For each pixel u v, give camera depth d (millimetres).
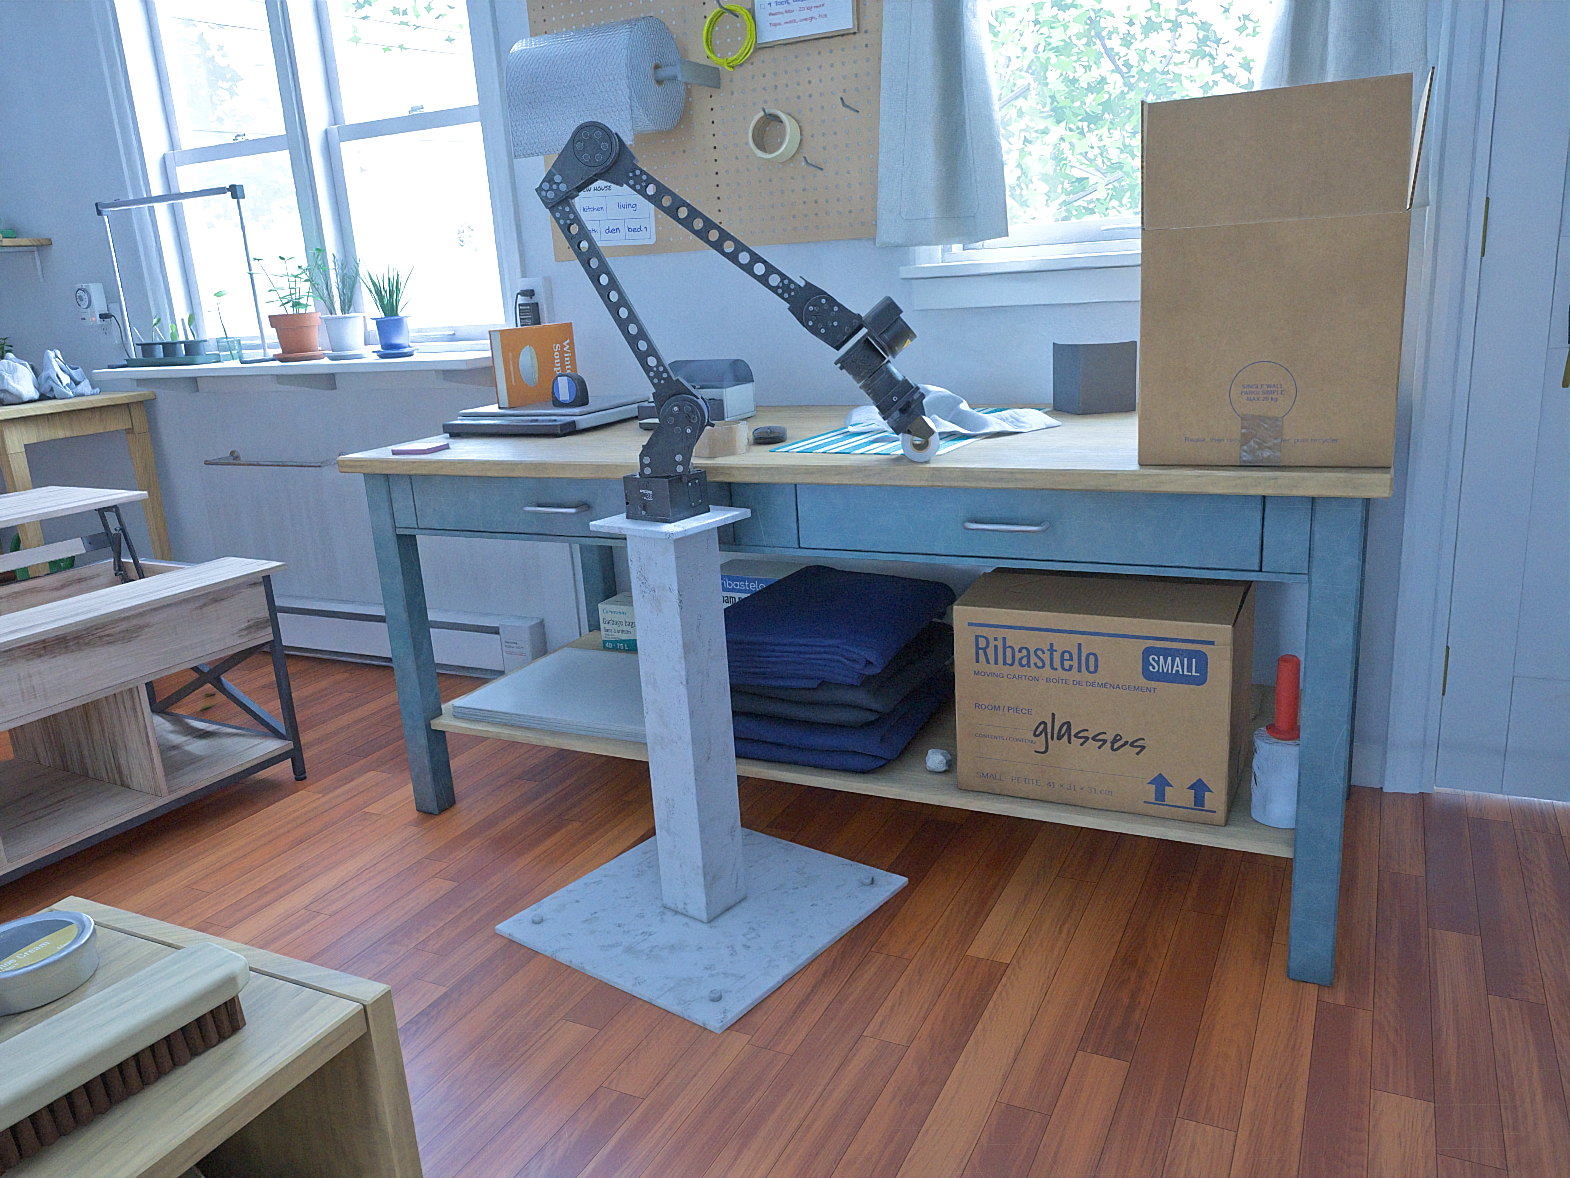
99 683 2224
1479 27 1888
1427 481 2088
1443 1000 1632
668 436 1745
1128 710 1752
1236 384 1529
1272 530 1552
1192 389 1554
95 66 3307
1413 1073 1494
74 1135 579
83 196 3470
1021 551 1712
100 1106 592
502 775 2594
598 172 1656
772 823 2285
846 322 1713
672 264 2659
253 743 2610
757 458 1889
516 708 2336
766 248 2547
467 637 3156
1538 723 2133
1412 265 2023
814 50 2359
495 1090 1575
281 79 3007
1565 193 1919
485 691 2447
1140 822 1766
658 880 2071
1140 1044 1582
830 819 2286
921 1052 1595
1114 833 2159
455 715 2391
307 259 3145
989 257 2340
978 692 1853
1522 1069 1489
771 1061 1597
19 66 3446
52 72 3391
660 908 1979
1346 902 1887
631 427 2395
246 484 3482
